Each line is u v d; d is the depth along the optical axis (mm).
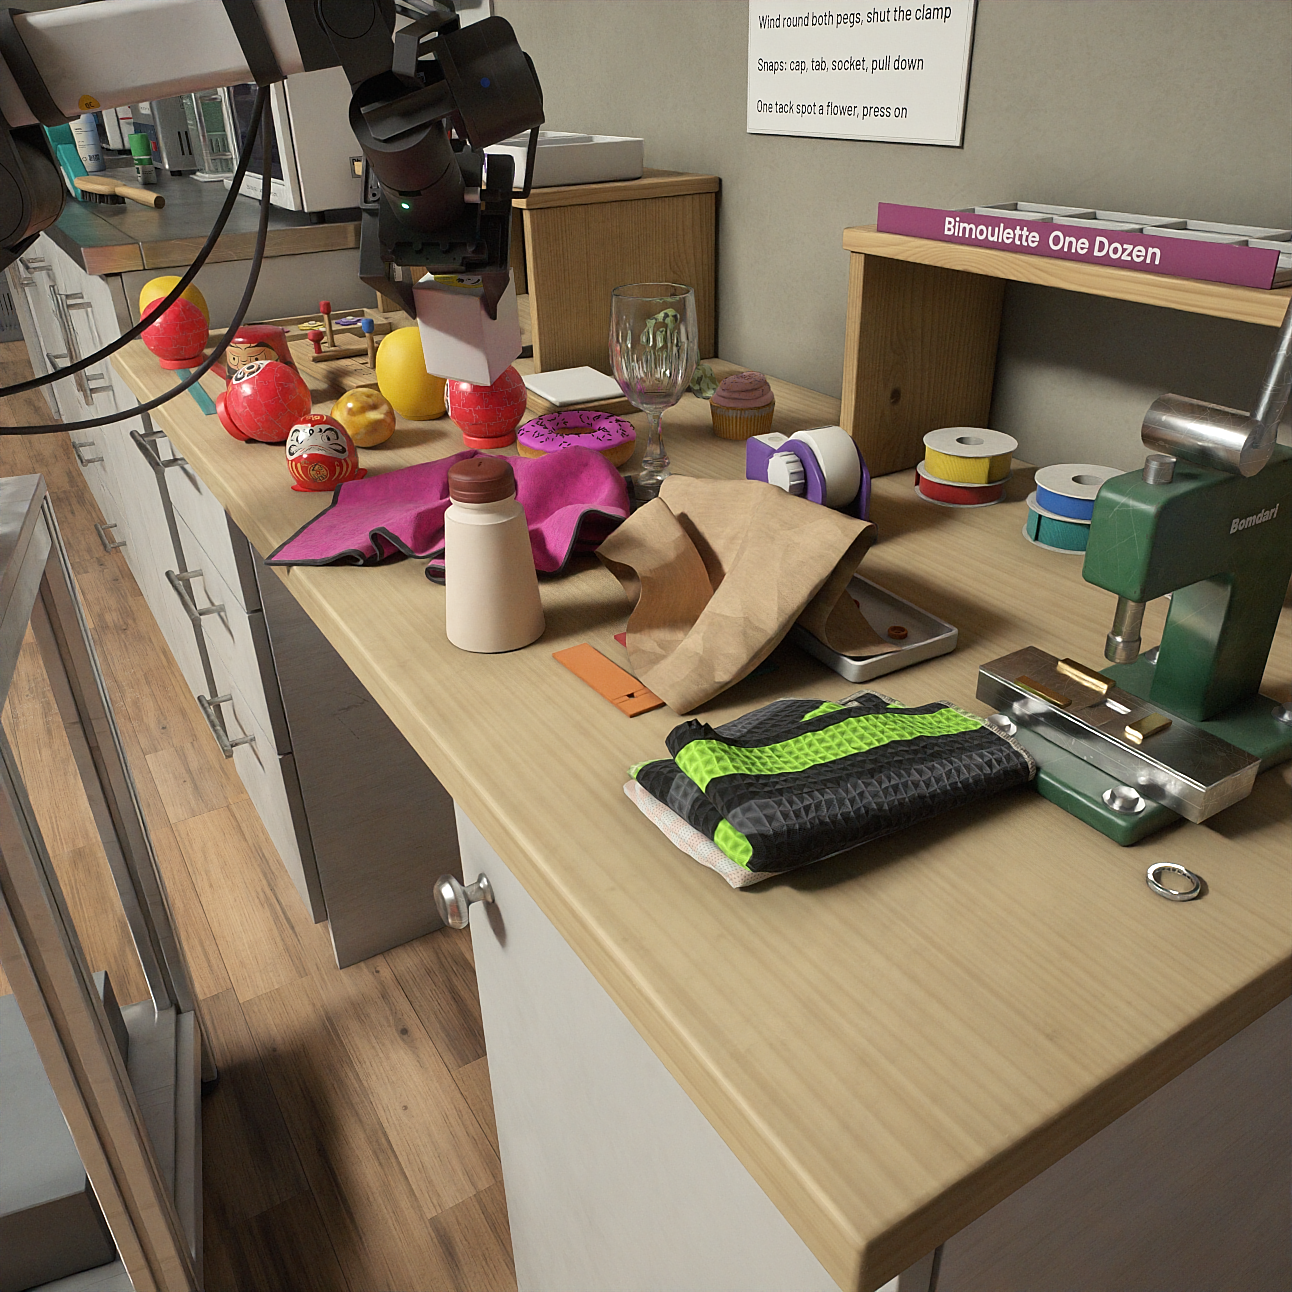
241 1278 1123
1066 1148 383
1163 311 808
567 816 519
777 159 1123
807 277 1132
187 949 1545
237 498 914
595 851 495
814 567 600
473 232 806
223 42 666
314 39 669
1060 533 774
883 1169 351
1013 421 954
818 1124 366
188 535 1489
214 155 1710
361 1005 1446
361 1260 1137
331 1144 1260
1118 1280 503
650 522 699
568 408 1069
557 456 833
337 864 1432
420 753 615
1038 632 671
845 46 995
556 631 687
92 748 1091
